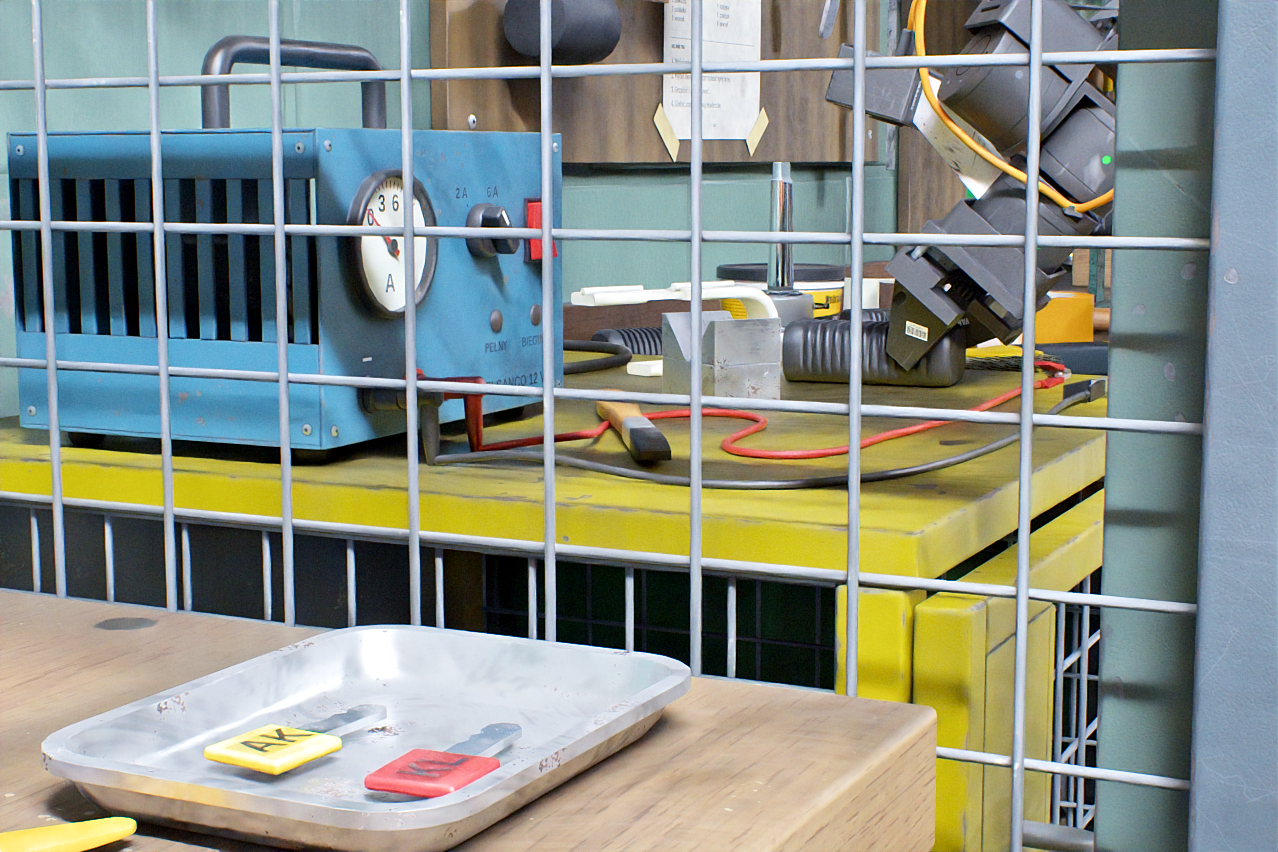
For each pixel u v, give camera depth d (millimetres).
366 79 648
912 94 1051
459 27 1392
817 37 2004
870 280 1925
